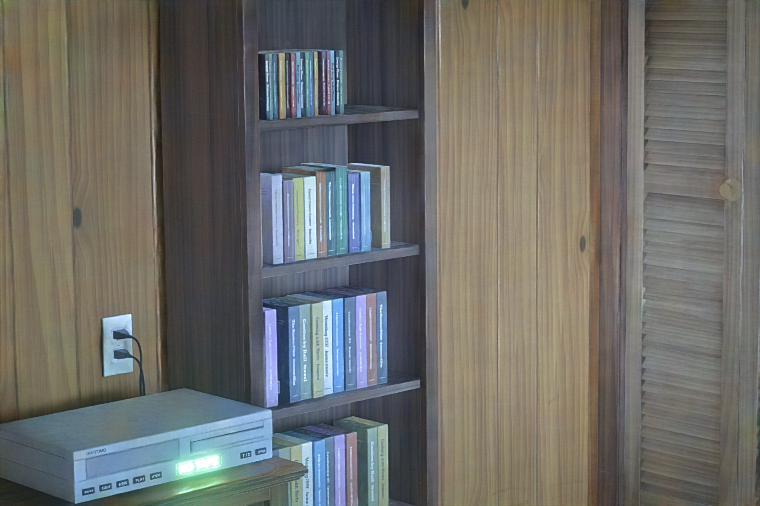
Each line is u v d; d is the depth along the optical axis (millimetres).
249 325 3526
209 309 3610
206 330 3624
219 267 3573
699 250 4415
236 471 3344
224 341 3586
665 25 4411
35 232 3522
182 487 3243
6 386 3512
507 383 4473
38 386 3561
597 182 4588
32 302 3533
